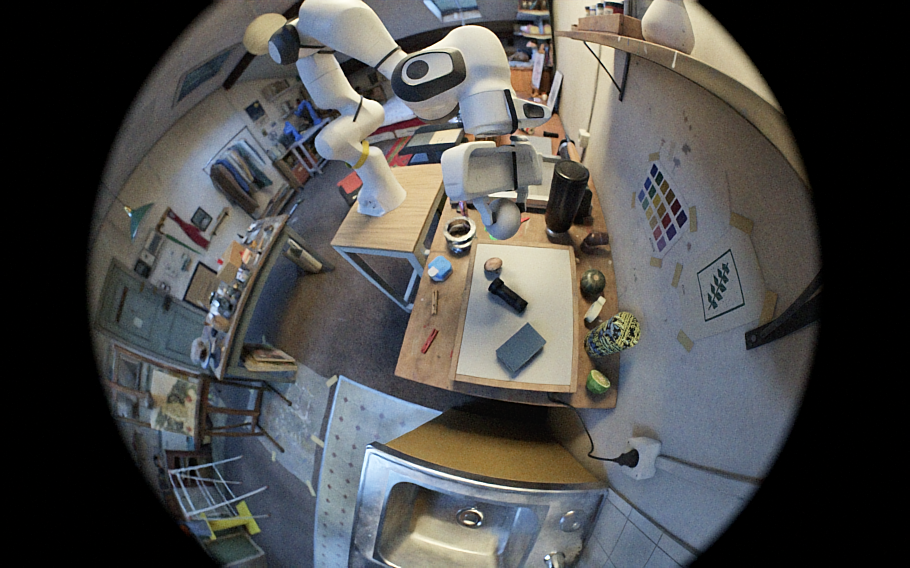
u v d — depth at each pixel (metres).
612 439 0.336
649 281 0.351
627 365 0.386
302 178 2.929
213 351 0.836
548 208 0.535
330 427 1.209
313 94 0.345
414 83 0.201
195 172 1.222
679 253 0.249
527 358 0.400
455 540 0.327
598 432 0.414
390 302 1.595
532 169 0.321
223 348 0.814
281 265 2.141
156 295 0.904
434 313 0.585
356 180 1.642
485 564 0.241
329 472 1.031
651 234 0.344
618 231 0.518
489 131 0.258
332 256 1.968
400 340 1.443
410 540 0.322
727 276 0.132
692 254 0.213
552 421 0.848
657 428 0.210
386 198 0.718
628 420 0.308
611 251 0.567
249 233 1.340
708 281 0.173
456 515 0.376
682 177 0.216
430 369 0.518
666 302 0.282
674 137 0.207
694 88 0.102
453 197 0.264
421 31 1.842
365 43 0.200
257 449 1.126
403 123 2.675
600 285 0.469
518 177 0.303
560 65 0.894
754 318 0.078
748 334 0.083
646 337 0.334
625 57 0.248
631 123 0.350
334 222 2.227
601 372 0.424
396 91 0.219
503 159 0.277
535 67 1.241
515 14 1.336
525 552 0.202
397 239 0.686
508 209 0.311
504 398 0.452
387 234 0.707
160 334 0.921
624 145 0.418
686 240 0.228
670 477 0.120
